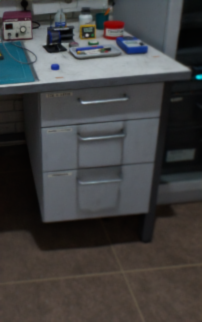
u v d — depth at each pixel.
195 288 1.068
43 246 1.260
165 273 1.123
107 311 1.022
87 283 1.111
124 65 0.991
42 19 1.562
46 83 0.910
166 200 1.403
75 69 0.990
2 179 1.644
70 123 0.995
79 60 1.063
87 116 0.988
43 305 1.054
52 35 1.165
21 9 1.494
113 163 1.059
